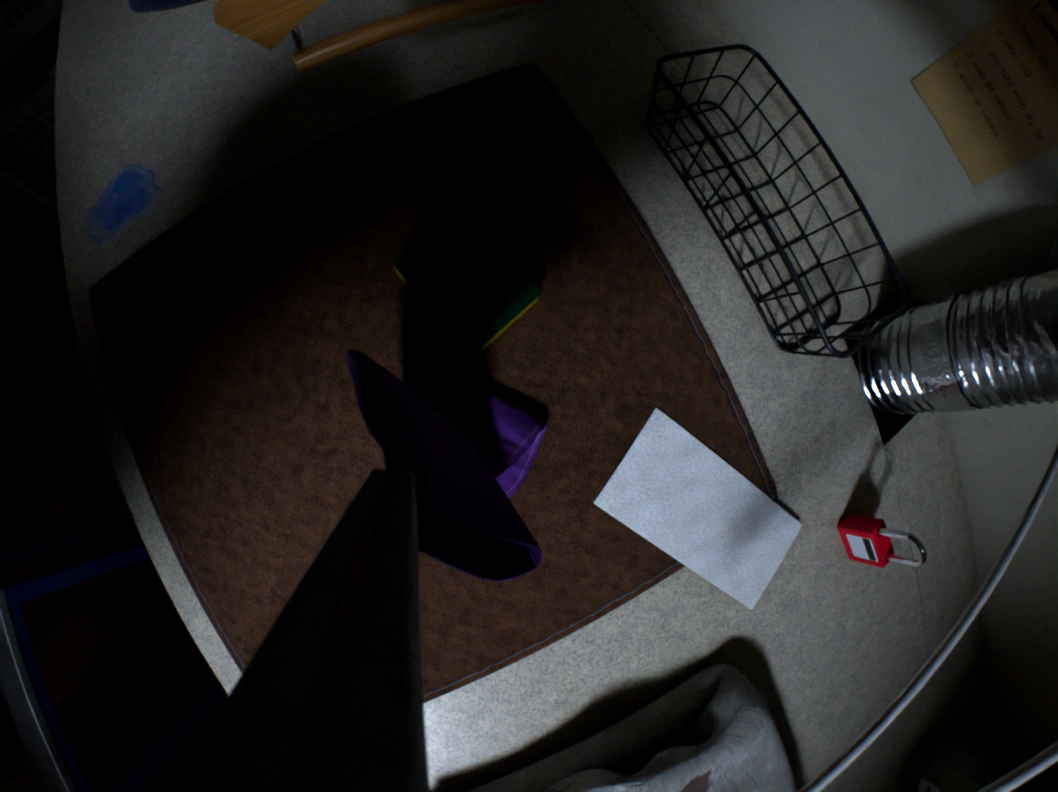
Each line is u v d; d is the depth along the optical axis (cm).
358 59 33.7
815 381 35.7
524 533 15.5
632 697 32.4
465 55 34.7
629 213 34.4
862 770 34.1
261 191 31.7
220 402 30.5
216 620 29.3
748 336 35.2
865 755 34.3
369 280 32.2
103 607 107.2
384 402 15.3
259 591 29.8
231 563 29.8
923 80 23.4
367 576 8.9
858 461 35.7
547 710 31.7
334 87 33.3
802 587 34.4
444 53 34.5
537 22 35.7
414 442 13.3
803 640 34.1
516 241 33.4
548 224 33.7
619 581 32.5
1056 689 24.5
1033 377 19.3
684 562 32.8
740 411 34.3
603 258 33.9
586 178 34.3
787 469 34.9
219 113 32.2
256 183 31.7
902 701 17.1
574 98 35.3
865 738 16.8
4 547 102.6
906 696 17.1
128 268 30.2
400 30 17.8
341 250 32.1
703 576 32.9
